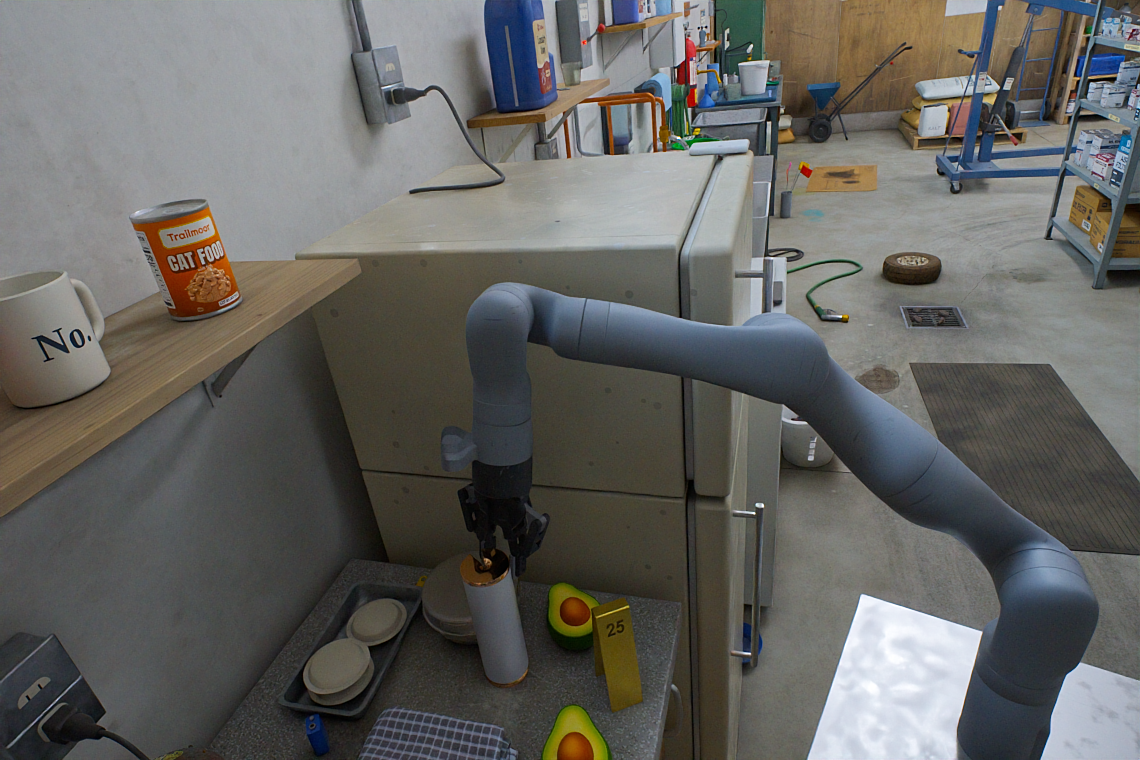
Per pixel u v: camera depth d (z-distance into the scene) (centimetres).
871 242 488.5
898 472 74.2
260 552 102.5
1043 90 759.4
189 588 90.1
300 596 111.7
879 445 75.1
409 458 108.4
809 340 70.3
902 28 769.3
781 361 70.6
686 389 89.2
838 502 252.7
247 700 96.3
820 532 240.2
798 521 246.5
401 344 97.7
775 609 213.1
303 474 111.2
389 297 94.3
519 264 86.0
